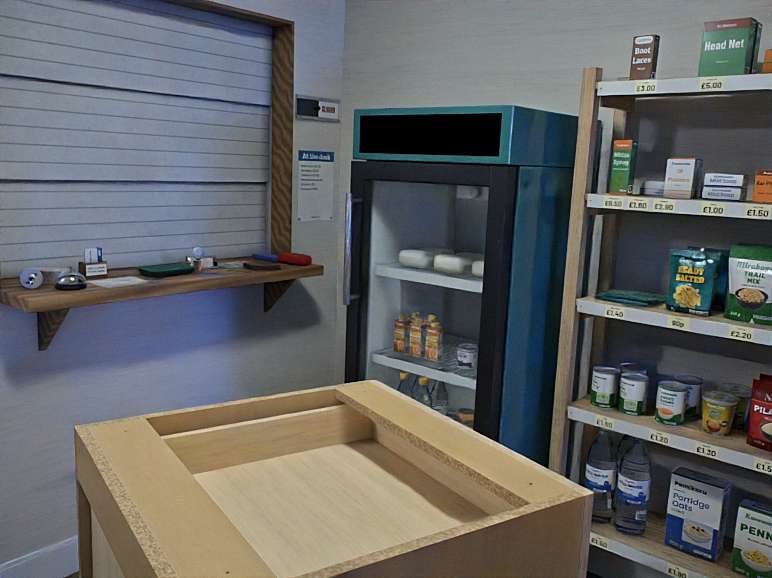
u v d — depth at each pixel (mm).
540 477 1083
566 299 2049
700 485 1948
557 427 2115
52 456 2191
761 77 1664
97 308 2231
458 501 1236
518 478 1077
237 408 1355
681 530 1995
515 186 1877
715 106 2008
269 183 2844
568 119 2029
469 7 2483
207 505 955
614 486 2114
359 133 2130
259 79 2714
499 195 1838
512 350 1977
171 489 997
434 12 2579
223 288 2595
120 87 2296
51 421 2172
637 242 2193
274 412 1400
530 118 1865
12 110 2074
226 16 2561
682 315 1852
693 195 1895
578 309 2024
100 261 2238
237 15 2527
